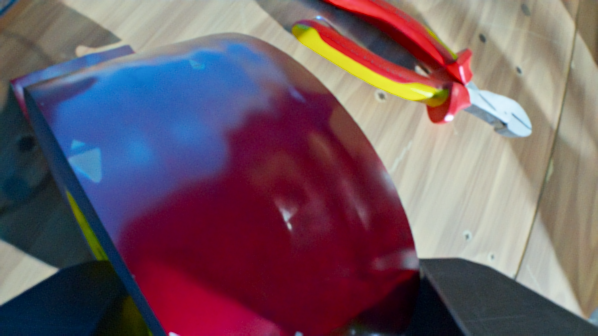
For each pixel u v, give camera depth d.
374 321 0.086
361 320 0.083
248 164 0.074
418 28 0.228
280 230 0.073
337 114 0.085
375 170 0.084
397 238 0.085
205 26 0.192
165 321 0.062
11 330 0.065
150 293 0.062
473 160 0.259
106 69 0.087
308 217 0.075
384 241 0.083
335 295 0.077
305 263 0.074
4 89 0.149
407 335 0.099
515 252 0.266
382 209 0.083
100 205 0.063
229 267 0.068
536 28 0.323
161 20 0.183
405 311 0.092
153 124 0.073
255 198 0.072
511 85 0.291
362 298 0.081
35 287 0.079
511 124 0.250
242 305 0.068
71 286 0.080
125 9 0.176
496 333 0.067
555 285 0.284
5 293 0.139
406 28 0.227
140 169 0.068
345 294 0.079
